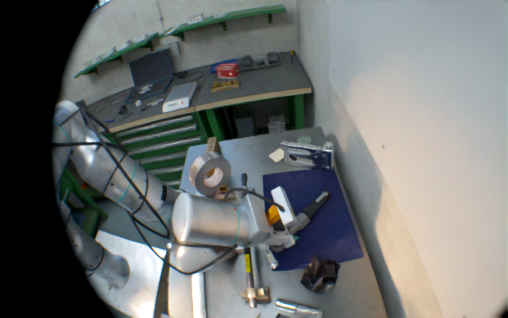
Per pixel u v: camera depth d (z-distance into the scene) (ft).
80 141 0.859
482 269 0.636
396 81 1.244
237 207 1.513
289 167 2.718
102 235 2.174
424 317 1.192
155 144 4.317
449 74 0.785
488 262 0.608
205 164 2.145
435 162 0.997
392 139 1.432
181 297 1.536
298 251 1.947
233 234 1.380
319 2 2.811
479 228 0.690
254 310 1.532
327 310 1.537
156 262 2.060
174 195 1.507
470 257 0.727
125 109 3.803
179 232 1.162
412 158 1.214
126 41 3.736
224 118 6.445
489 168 0.638
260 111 6.742
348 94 2.159
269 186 2.502
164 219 1.458
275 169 2.700
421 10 0.827
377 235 2.147
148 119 3.766
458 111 0.780
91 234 4.011
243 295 1.461
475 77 0.640
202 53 5.104
